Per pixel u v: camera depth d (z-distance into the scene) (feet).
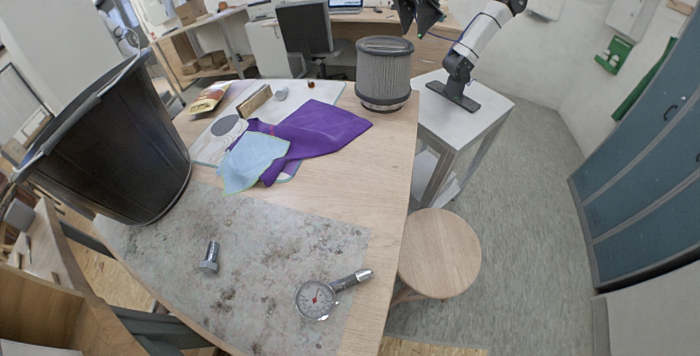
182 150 1.176
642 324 0.925
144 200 0.900
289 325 0.765
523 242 3.143
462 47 1.530
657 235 1.192
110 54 2.637
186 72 7.340
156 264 0.911
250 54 7.729
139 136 0.761
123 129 0.654
